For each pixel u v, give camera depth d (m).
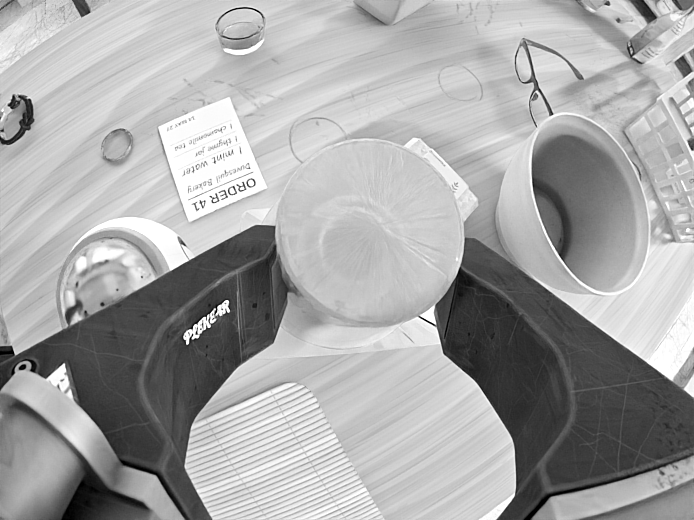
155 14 0.332
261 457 0.287
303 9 0.360
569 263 0.341
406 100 0.361
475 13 0.404
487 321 0.080
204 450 0.280
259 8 0.352
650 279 0.392
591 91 0.422
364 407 0.311
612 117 0.423
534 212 0.246
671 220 0.409
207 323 0.073
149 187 0.307
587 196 0.338
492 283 0.078
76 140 0.299
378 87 0.358
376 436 0.308
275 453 0.289
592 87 0.424
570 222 0.357
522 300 0.072
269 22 0.351
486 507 0.313
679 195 0.374
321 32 0.358
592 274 0.312
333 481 0.293
